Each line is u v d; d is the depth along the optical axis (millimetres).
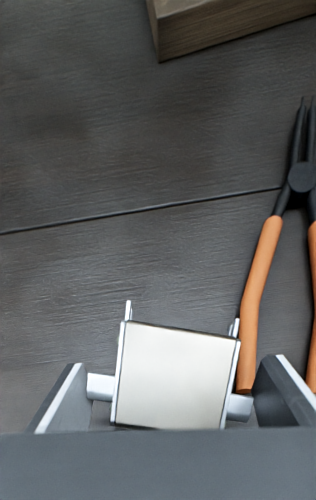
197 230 153
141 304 157
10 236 159
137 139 152
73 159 155
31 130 156
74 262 158
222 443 52
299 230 149
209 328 155
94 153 154
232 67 147
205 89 149
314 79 145
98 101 152
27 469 51
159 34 139
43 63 153
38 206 158
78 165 155
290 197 143
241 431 54
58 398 87
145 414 100
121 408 99
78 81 153
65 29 152
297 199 143
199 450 52
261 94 147
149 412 99
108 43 151
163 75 150
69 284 159
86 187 155
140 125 152
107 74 151
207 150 150
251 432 54
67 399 91
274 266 151
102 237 156
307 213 148
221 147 150
